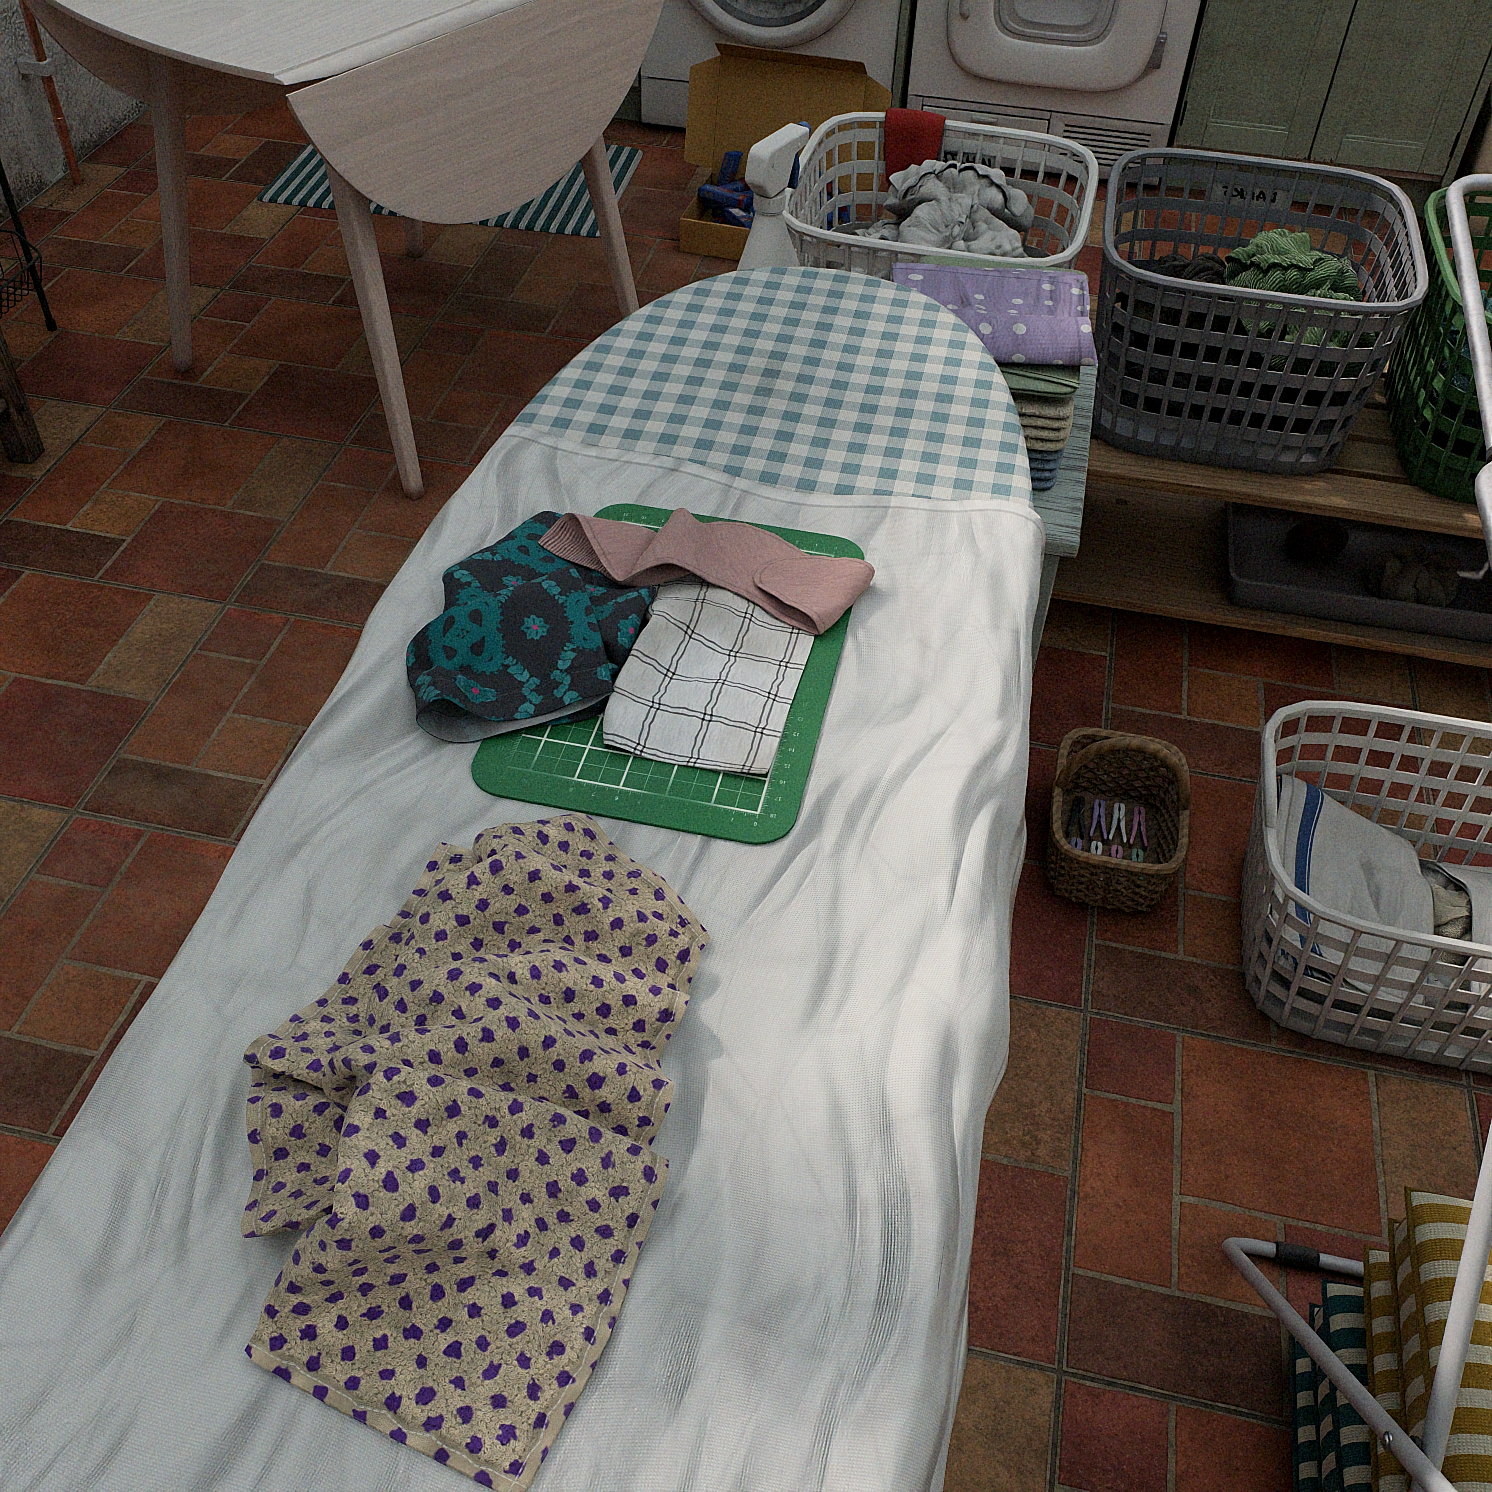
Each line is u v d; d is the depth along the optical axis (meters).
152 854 1.954
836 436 1.057
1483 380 1.185
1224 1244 1.560
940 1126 0.662
